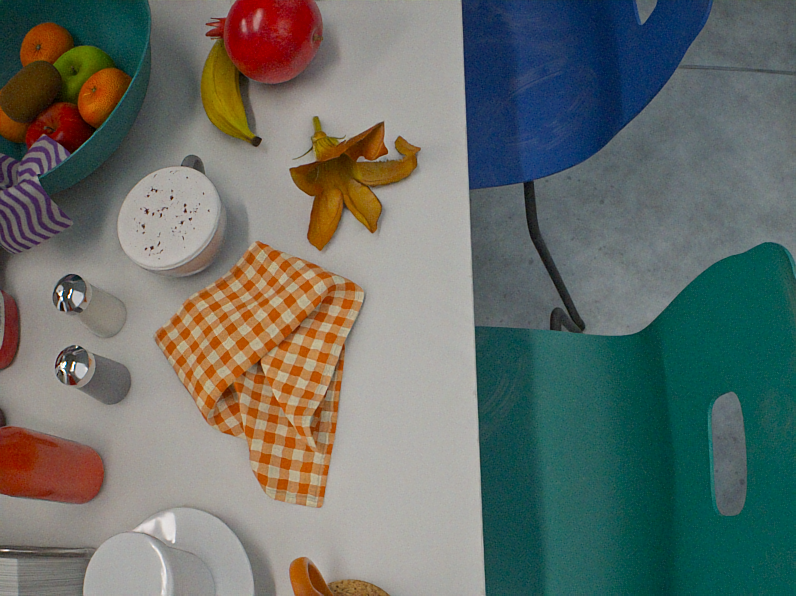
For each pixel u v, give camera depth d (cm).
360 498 61.3
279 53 61.3
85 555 59.9
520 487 91.7
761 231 144.0
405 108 67.9
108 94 59.9
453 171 66.7
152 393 62.9
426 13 70.1
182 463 61.8
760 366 65.6
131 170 67.0
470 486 61.5
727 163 146.8
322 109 68.0
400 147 66.8
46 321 64.2
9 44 63.2
